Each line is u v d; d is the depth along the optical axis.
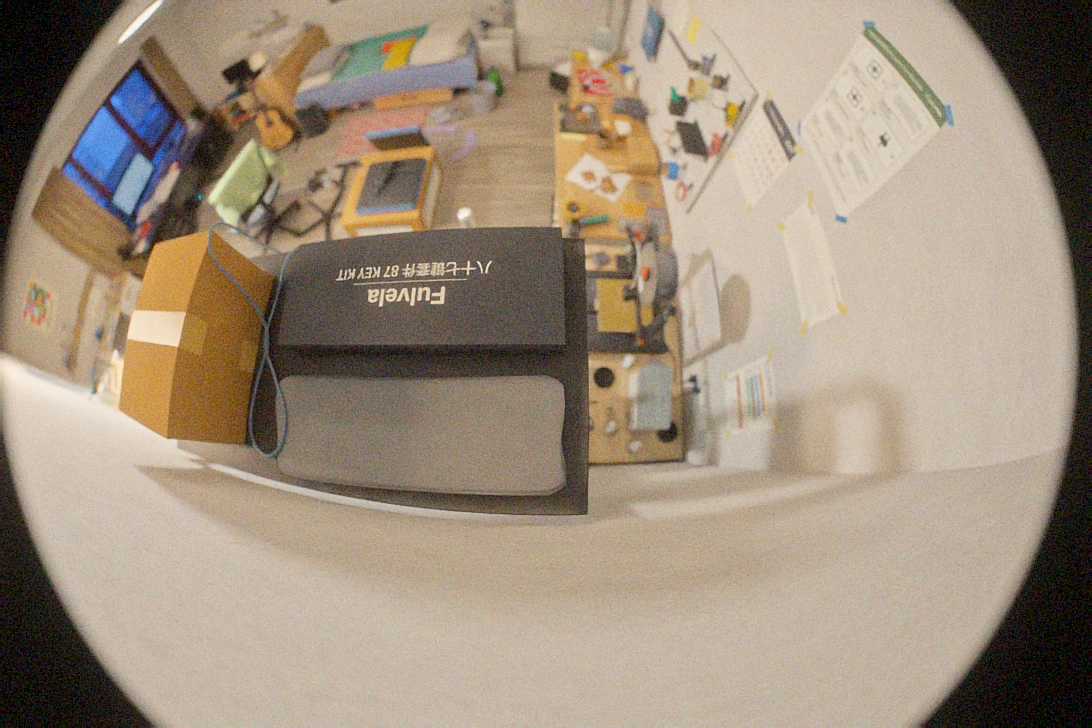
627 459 1.470
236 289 0.422
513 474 0.442
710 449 1.242
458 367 0.485
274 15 1.900
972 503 0.114
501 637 0.153
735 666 0.098
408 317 0.443
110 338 1.570
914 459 0.345
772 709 0.057
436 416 0.459
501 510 0.439
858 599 0.108
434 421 0.457
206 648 0.059
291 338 0.435
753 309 0.985
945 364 0.295
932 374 0.327
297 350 0.464
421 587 0.214
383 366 0.484
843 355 0.587
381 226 2.293
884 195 0.407
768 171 0.816
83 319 1.283
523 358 0.489
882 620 0.074
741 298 1.057
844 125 0.460
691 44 1.085
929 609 0.051
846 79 0.390
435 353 0.479
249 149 1.637
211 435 0.368
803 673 0.071
